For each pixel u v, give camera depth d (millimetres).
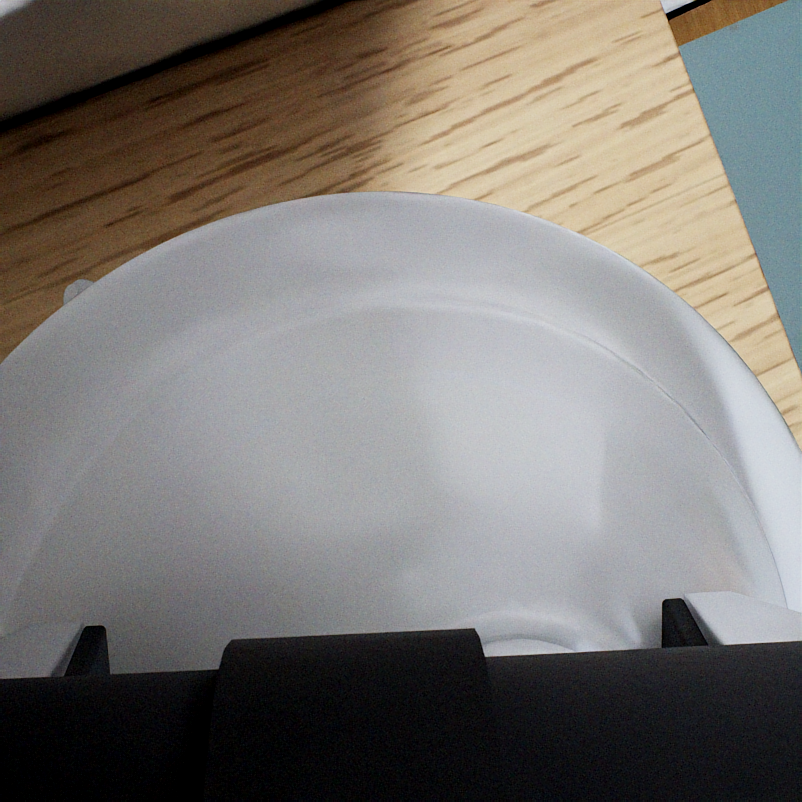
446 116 241
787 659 60
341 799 50
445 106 241
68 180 224
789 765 53
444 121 241
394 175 238
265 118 232
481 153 243
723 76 928
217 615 134
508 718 56
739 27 890
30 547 144
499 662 62
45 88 209
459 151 241
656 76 251
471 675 56
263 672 57
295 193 234
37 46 175
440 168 241
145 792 53
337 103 235
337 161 236
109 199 226
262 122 232
